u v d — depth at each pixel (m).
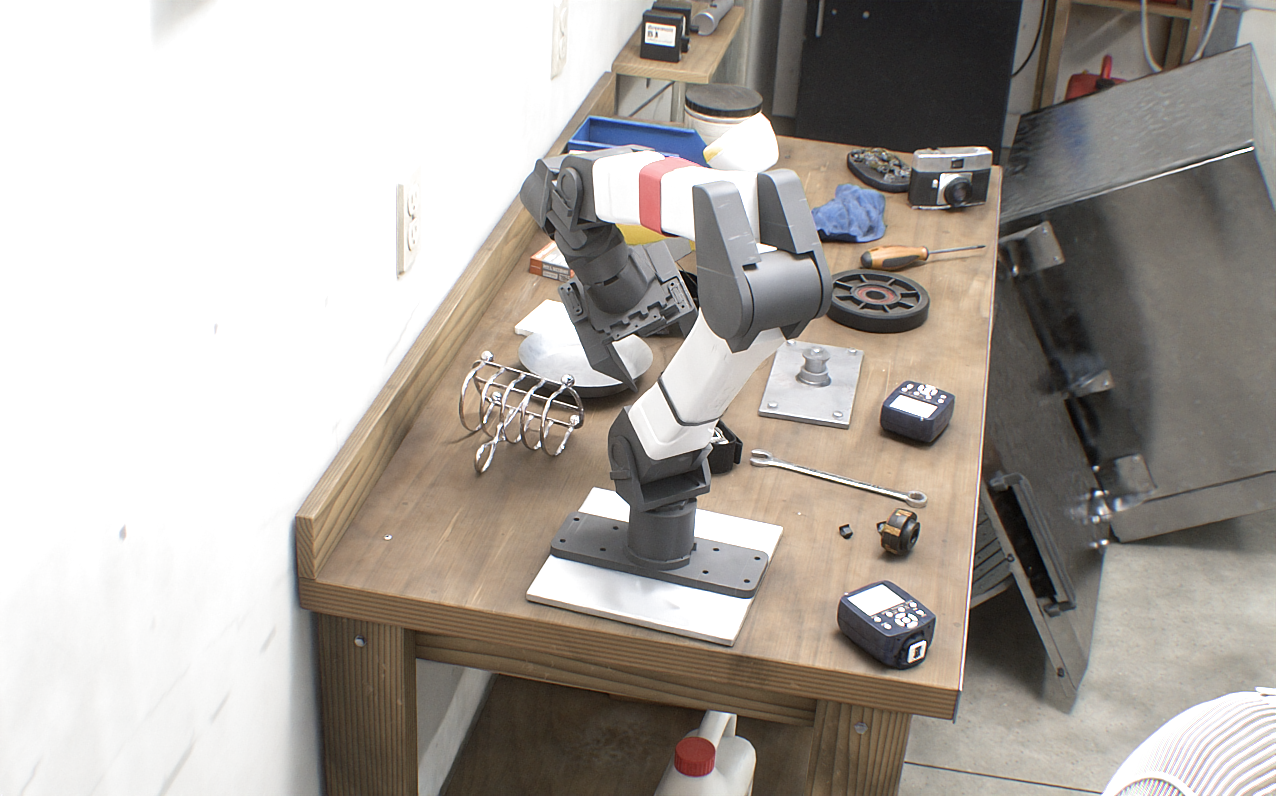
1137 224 3.075
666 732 2.522
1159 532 3.400
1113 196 3.061
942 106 4.626
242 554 1.529
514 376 2.027
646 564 1.677
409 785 1.821
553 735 2.503
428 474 1.838
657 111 3.313
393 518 1.764
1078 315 3.205
